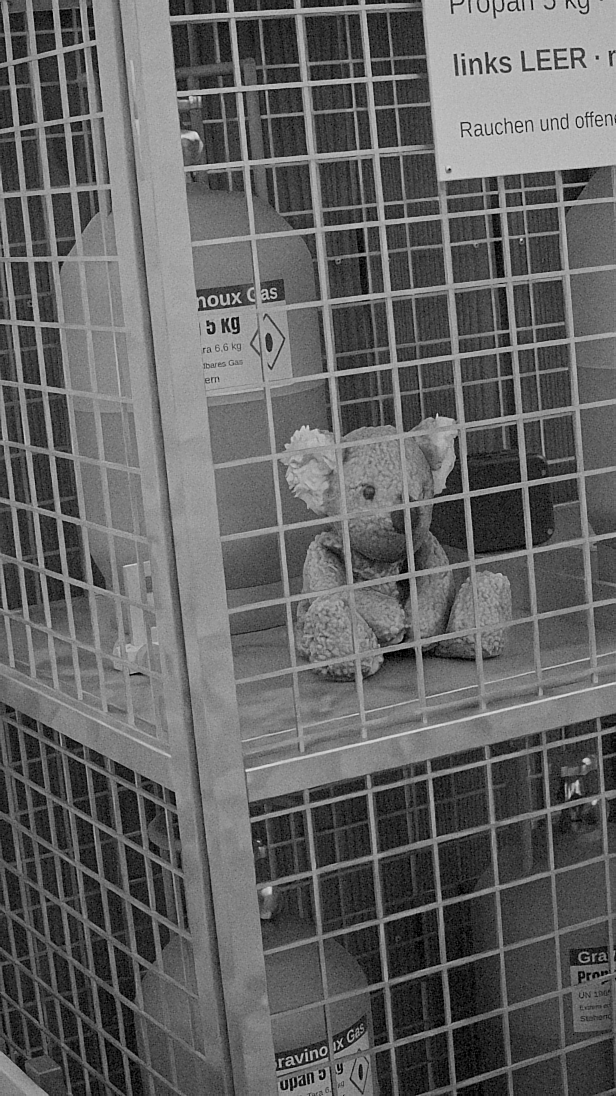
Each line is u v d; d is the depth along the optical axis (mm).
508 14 1461
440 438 1699
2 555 1755
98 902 2139
